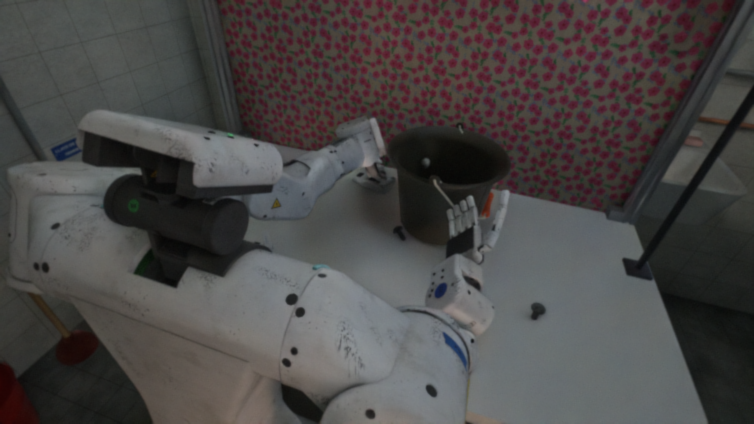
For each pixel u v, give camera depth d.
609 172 1.089
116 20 1.451
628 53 0.908
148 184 0.299
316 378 0.271
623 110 0.984
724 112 1.345
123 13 1.472
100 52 1.418
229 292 0.292
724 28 0.814
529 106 1.055
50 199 0.376
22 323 1.357
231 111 1.356
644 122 0.984
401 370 0.272
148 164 0.276
